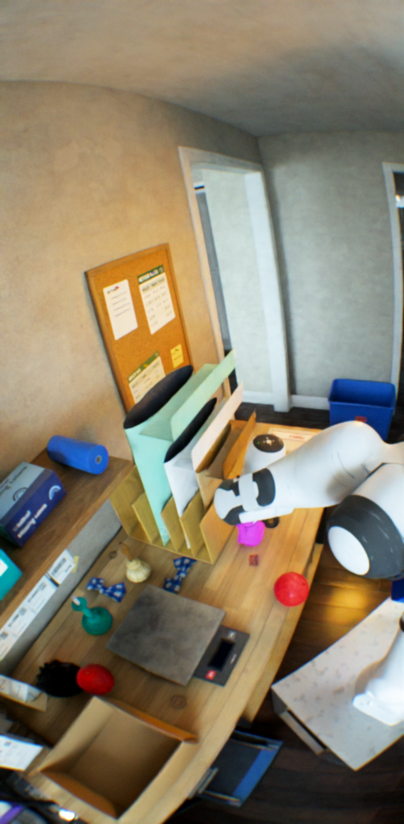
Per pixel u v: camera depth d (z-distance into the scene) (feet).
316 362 9.602
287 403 10.287
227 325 14.460
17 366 2.466
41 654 2.343
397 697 0.995
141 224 3.600
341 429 1.383
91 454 2.307
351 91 2.958
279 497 1.729
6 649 2.134
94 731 1.580
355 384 9.240
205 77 2.665
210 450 3.264
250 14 1.101
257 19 1.192
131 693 2.044
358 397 9.382
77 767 1.227
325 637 4.601
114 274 3.318
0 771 1.157
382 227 6.739
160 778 1.060
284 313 9.209
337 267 7.860
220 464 2.943
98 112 2.478
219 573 3.105
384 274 7.393
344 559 1.077
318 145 6.146
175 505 3.256
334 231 7.357
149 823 0.711
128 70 2.080
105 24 0.990
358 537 1.013
